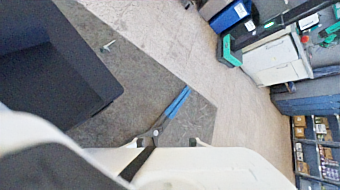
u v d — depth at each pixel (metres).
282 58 2.069
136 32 1.267
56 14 0.097
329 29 1.294
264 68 2.361
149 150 0.125
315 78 2.863
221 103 1.981
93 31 0.267
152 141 0.310
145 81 0.323
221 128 1.883
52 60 0.076
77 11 0.255
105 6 1.120
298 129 4.035
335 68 2.400
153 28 1.402
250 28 1.926
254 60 2.274
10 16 0.054
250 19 1.821
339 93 2.459
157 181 0.074
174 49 1.547
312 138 3.944
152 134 0.303
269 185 0.085
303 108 3.185
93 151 0.127
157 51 1.388
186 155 0.121
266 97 3.242
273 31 1.517
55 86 0.075
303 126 4.046
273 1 1.915
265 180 0.090
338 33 2.013
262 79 2.686
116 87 0.115
